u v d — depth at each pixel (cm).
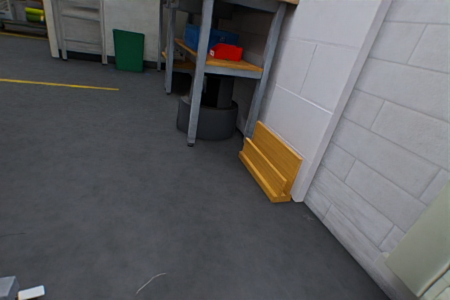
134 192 99.2
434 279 47.9
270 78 140.0
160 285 67.1
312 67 100.9
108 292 63.1
